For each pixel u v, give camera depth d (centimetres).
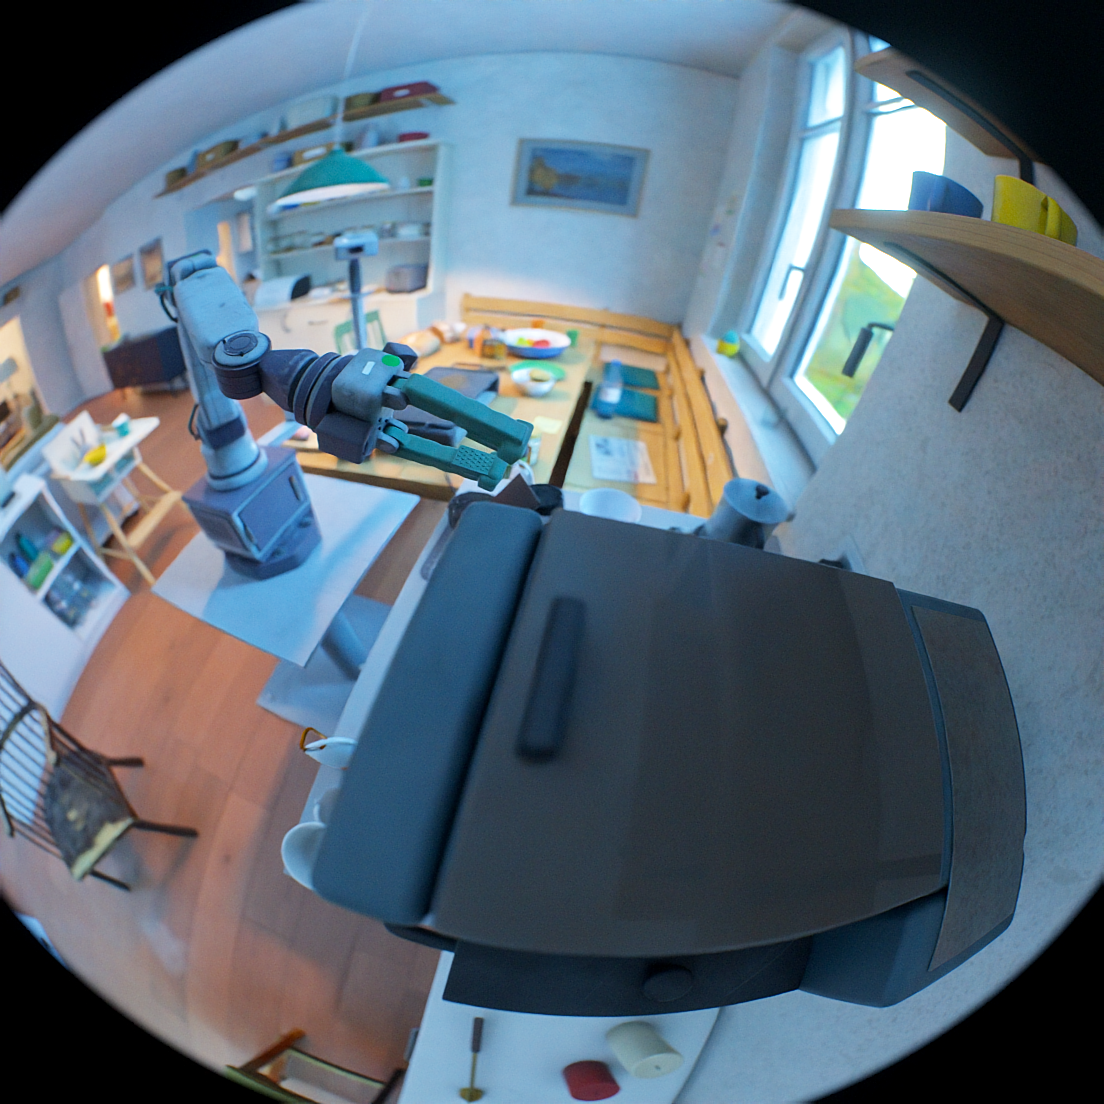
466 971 10.0
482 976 9.8
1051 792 7.8
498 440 26.5
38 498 80.6
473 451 31.3
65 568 109.3
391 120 111.0
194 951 38.2
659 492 147.7
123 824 49.2
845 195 48.3
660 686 20.9
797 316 85.7
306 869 25.5
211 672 120.4
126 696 101.5
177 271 19.8
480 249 194.4
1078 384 9.5
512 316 231.4
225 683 119.0
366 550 79.2
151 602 134.4
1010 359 17.7
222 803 87.8
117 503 149.0
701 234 164.4
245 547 62.8
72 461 97.1
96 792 51.3
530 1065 14.1
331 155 63.3
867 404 46.2
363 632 143.0
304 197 81.8
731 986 8.9
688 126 104.6
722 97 78.8
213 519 58.0
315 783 35.2
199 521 60.4
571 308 217.0
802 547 62.4
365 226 169.6
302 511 76.4
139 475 195.3
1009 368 18.3
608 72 77.7
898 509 38.9
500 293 218.8
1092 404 8.4
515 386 130.6
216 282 21.7
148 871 55.6
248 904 64.1
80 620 105.3
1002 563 21.5
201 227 172.1
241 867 73.5
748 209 100.6
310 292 199.2
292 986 43.8
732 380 112.3
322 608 68.5
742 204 100.9
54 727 46.5
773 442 84.9
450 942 12.0
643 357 240.0
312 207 152.7
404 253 197.1
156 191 104.1
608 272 197.3
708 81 69.8
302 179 63.7
